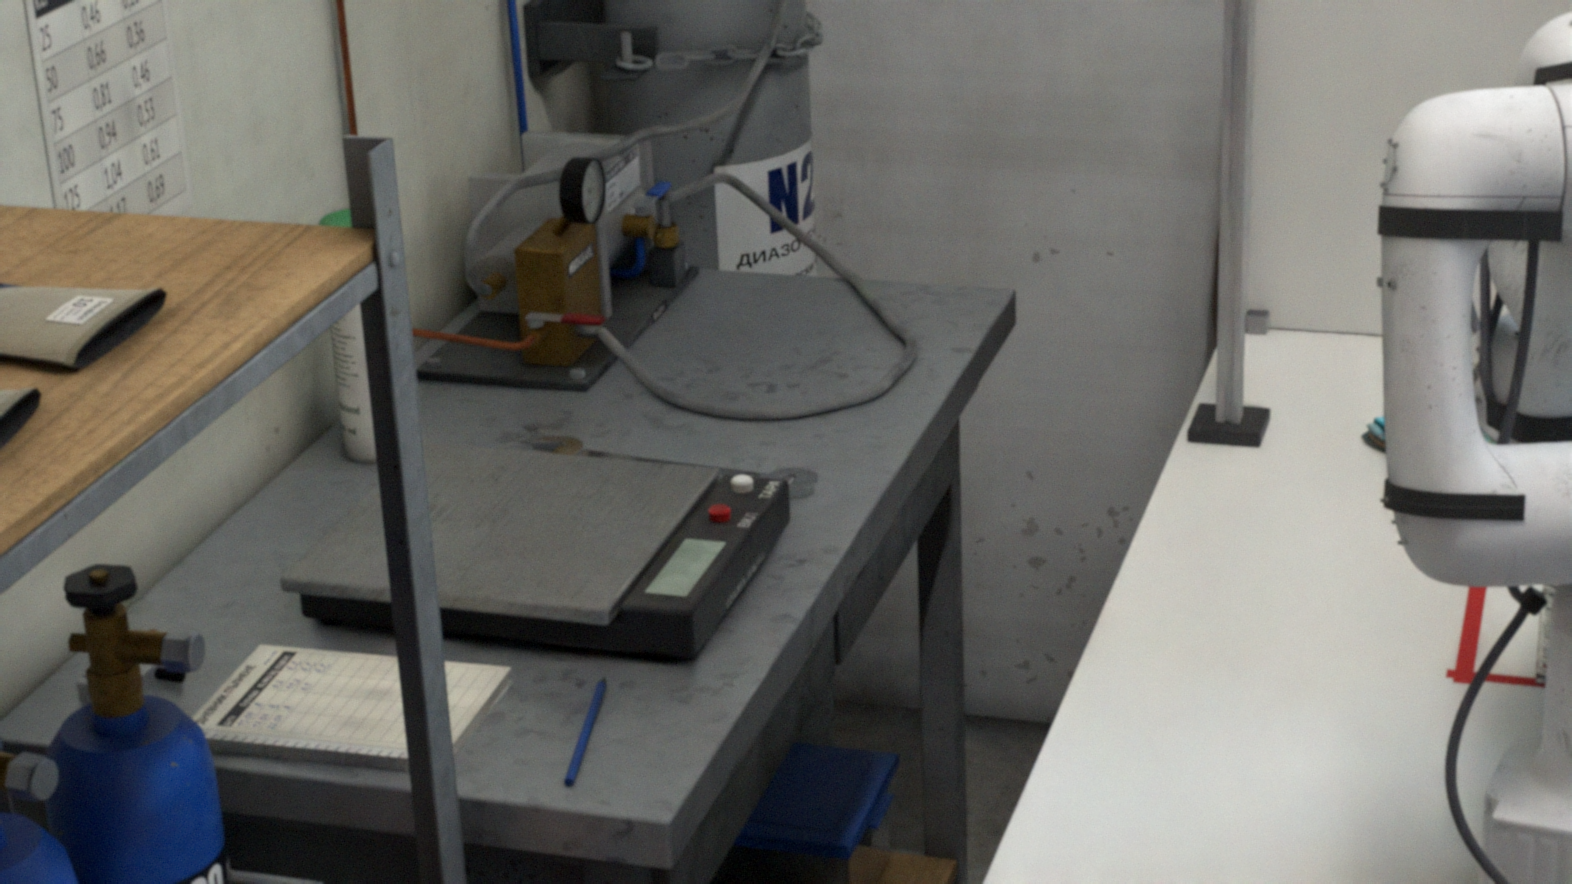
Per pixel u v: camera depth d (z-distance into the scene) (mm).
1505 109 1560
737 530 2316
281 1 2544
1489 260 1746
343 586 2257
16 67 2143
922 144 3484
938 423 2672
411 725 1986
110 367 1625
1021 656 3722
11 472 1490
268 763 2094
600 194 2777
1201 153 3384
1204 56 3337
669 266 2963
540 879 2161
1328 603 2060
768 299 2956
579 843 2024
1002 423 3599
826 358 2796
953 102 3451
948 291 2956
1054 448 3591
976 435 3616
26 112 2161
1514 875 1643
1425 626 2021
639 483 2411
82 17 2224
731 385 2741
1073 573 3652
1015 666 3730
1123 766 1857
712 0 3077
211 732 2117
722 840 2256
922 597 3028
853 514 2456
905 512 2743
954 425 2911
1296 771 1842
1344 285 2533
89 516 1498
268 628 2299
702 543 2295
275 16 2535
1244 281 2305
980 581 3696
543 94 3158
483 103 2999
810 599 2308
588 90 3289
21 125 2156
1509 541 1575
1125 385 3529
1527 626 2015
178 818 1853
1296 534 2169
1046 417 3578
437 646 1945
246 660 2222
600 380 2767
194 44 2400
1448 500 1569
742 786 2296
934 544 2999
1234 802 1809
